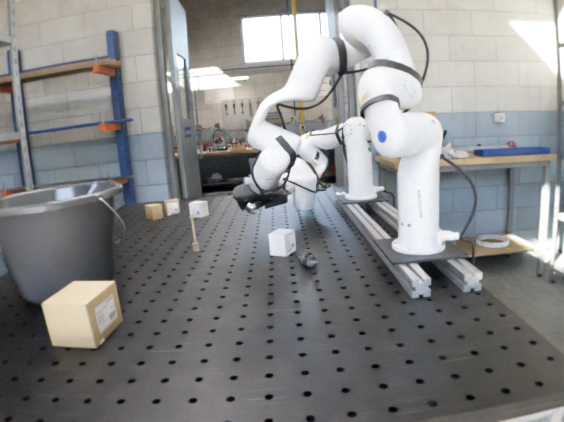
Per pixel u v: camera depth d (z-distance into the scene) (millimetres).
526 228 3256
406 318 714
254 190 1108
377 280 898
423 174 875
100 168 3104
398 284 866
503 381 504
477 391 493
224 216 1666
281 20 7800
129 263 1138
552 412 481
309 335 686
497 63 2969
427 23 2906
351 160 1557
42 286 822
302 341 668
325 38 970
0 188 3121
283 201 1314
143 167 3108
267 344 666
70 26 2865
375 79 828
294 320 744
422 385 522
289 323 734
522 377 505
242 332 712
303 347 649
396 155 839
